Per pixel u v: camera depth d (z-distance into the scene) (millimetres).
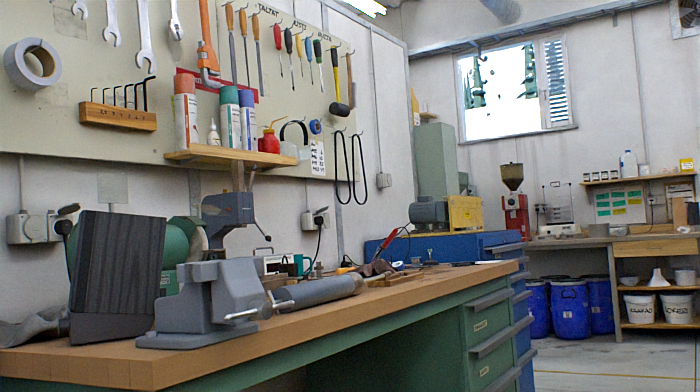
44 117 1453
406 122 3439
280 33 2267
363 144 2961
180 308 927
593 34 5584
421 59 6480
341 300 1380
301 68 2383
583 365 4155
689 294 4695
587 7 5615
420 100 6478
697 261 5122
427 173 3462
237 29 2121
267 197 2258
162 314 948
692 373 3751
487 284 2169
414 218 2917
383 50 3262
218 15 2040
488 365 2091
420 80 6482
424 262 2493
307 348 1167
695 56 5156
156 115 1760
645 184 5338
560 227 5299
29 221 1378
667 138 5255
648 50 5344
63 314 1075
